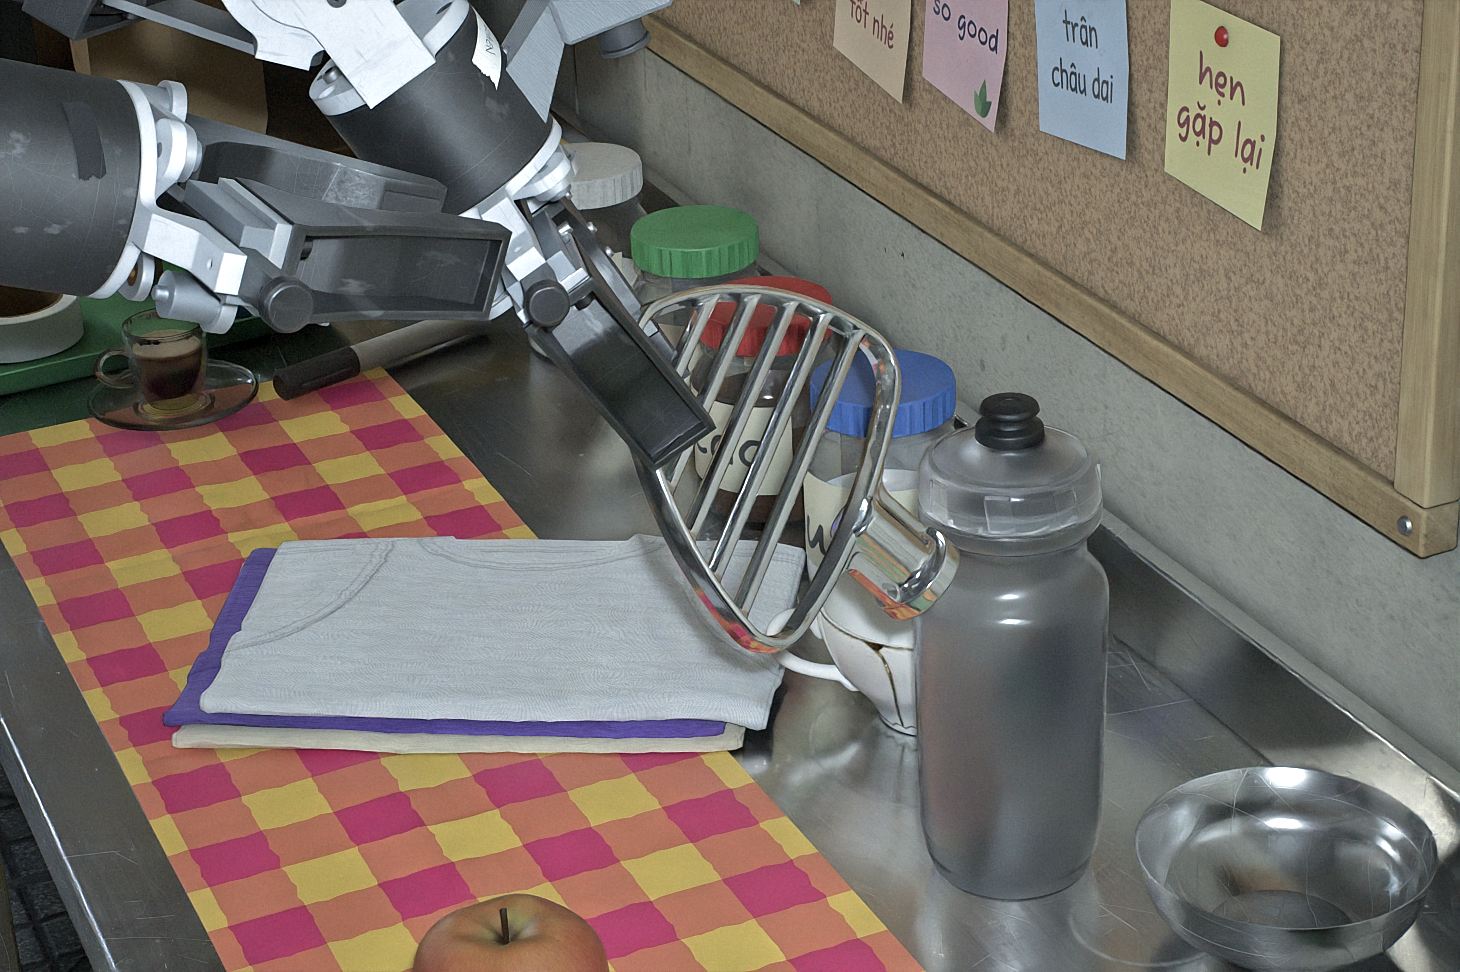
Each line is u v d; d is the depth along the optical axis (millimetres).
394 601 1338
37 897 2623
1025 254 1316
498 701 1251
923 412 1304
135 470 1517
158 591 1393
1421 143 1022
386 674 1277
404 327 1681
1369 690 1159
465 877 1157
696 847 1172
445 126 884
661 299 965
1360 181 1069
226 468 1516
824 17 1465
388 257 771
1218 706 1242
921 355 1347
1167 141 1183
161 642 1348
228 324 744
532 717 1246
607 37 905
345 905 1146
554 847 1176
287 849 1184
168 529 1451
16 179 712
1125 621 1303
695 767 1228
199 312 740
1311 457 1130
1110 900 1128
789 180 1580
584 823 1192
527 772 1229
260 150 802
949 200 1381
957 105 1352
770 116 1542
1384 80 1043
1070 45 1241
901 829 1180
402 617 1324
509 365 1625
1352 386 1103
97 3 891
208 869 1173
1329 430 1123
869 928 1116
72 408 1596
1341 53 1063
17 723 1288
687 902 1137
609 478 1488
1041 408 1366
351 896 1151
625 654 1285
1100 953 1097
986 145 1334
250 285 704
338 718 1258
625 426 931
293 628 1318
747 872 1154
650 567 1361
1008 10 1287
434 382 1608
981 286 1396
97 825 1209
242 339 1666
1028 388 1374
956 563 1010
